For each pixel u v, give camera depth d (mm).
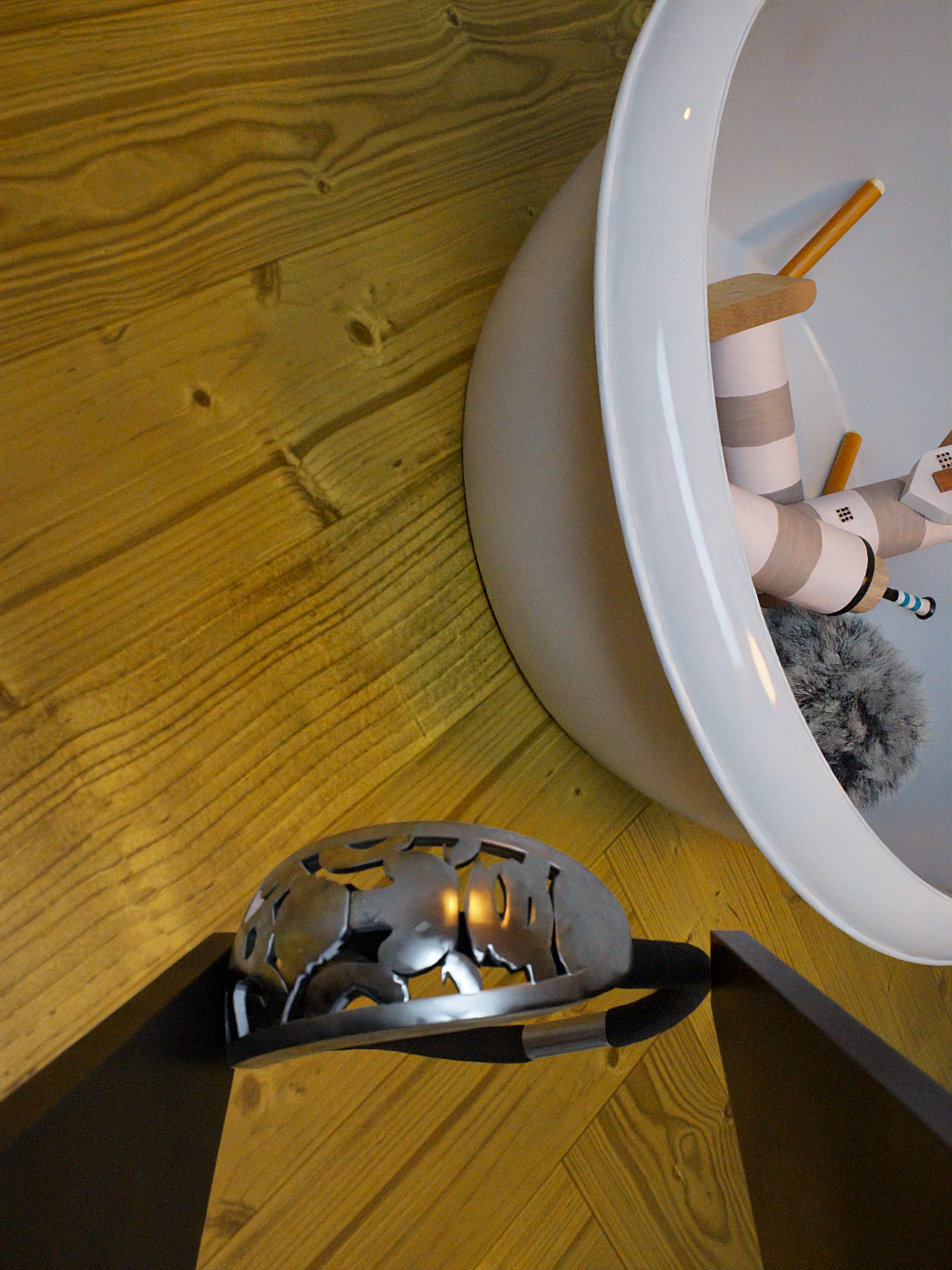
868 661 384
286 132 336
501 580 349
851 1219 78
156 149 306
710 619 243
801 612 404
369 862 103
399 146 365
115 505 292
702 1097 436
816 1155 86
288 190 335
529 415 308
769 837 267
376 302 354
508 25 404
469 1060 160
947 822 418
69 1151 71
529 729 387
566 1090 387
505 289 347
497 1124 365
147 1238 87
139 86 304
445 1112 351
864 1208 75
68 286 287
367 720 341
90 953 280
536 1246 373
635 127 247
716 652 245
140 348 300
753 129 421
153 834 293
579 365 285
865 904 281
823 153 439
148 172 304
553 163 415
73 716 281
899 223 466
